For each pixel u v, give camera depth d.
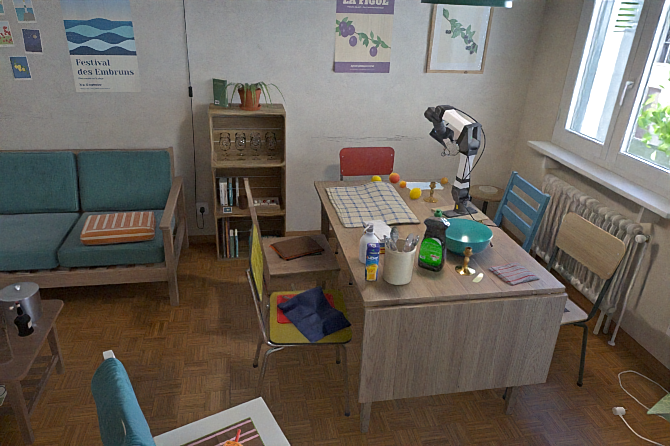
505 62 3.634
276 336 2.107
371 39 3.387
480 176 4.004
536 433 2.258
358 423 2.266
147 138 3.394
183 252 3.653
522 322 2.003
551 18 3.443
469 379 2.073
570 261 3.156
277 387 2.450
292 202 3.797
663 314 2.615
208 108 3.384
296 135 3.578
